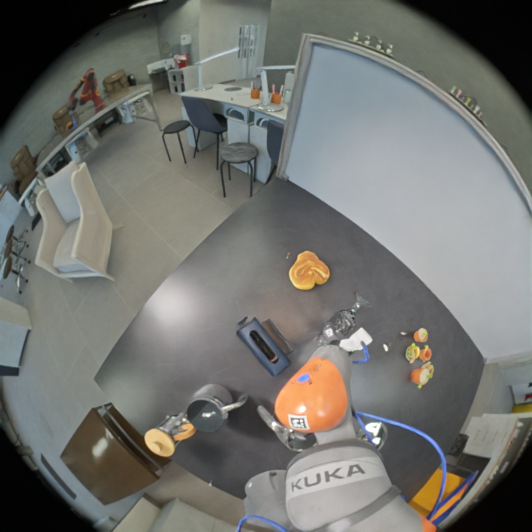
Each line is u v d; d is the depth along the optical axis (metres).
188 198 1.671
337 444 0.167
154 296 0.636
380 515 0.050
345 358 0.364
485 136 0.159
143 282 1.361
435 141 0.323
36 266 1.195
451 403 0.567
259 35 2.024
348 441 0.169
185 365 0.571
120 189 1.664
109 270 1.352
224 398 0.433
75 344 1.071
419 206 0.541
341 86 0.368
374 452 0.147
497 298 0.439
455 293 0.653
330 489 0.104
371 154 0.523
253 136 1.350
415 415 0.554
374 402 0.578
